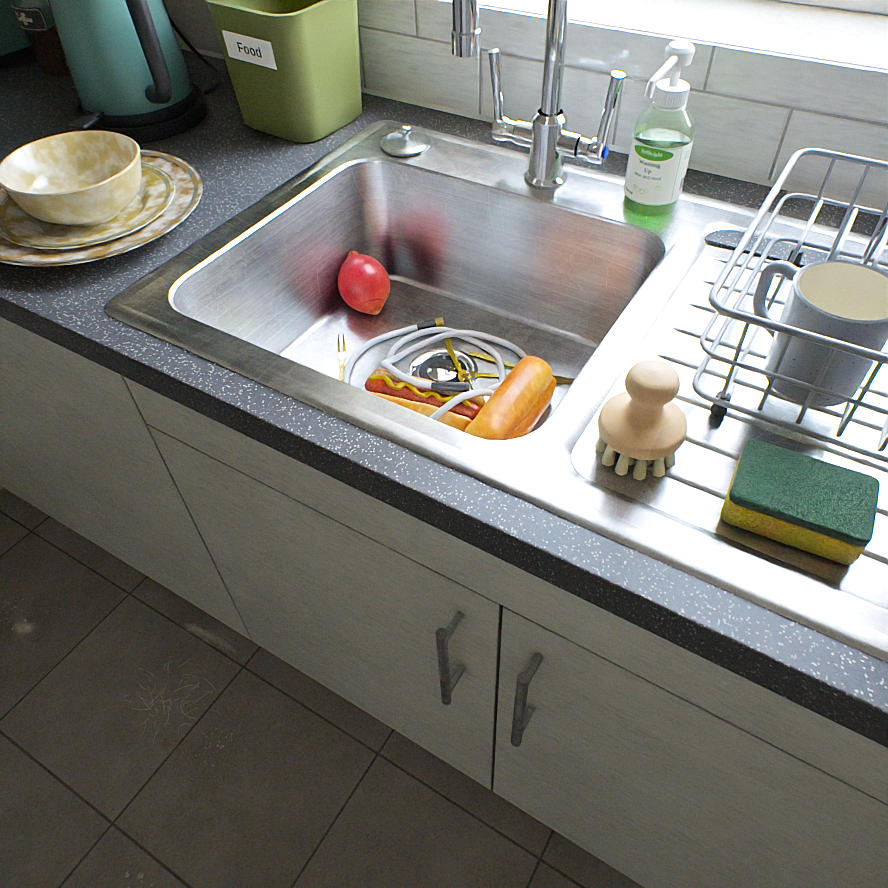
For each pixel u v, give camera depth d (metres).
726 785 0.697
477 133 0.986
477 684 0.868
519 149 0.951
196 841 1.228
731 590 0.497
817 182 0.840
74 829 1.247
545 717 0.824
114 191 0.788
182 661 1.450
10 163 0.815
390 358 0.908
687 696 0.628
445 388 0.809
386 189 0.967
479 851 1.205
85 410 0.970
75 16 0.893
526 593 0.660
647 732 0.713
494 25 0.921
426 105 1.047
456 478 0.573
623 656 0.641
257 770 1.303
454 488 0.566
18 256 0.773
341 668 1.125
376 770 1.297
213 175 0.925
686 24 0.849
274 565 0.976
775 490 0.518
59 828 1.249
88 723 1.371
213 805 1.266
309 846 1.218
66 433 1.081
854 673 0.456
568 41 0.885
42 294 0.758
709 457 0.586
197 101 1.043
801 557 0.519
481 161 0.927
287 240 0.886
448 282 1.010
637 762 0.771
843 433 0.599
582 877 1.176
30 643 1.487
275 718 1.366
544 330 0.963
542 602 0.655
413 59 1.013
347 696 1.212
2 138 1.012
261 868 1.198
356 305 0.969
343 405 0.627
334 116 0.984
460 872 1.185
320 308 0.983
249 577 1.070
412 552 0.729
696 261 0.773
